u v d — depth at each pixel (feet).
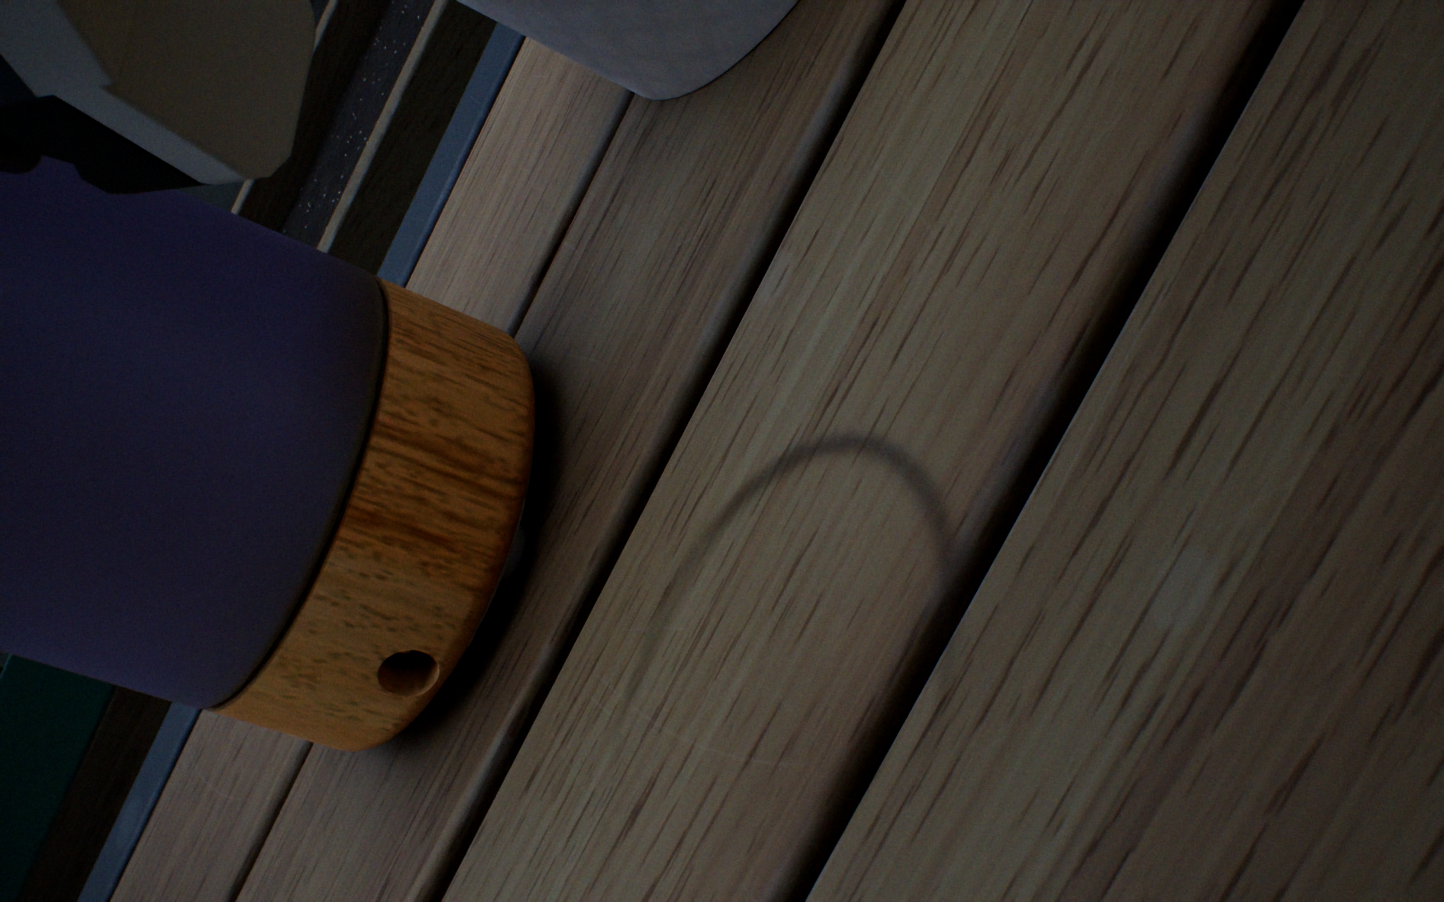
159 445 0.973
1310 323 0.607
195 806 1.510
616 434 1.052
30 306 0.944
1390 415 0.563
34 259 0.953
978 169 0.824
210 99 0.426
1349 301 0.595
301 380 1.018
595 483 1.053
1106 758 0.615
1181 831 0.575
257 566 1.009
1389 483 0.554
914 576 0.752
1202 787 0.574
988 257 0.790
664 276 1.075
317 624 1.036
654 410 1.020
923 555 0.751
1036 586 0.680
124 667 1.045
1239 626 0.585
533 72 1.445
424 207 1.567
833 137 0.983
